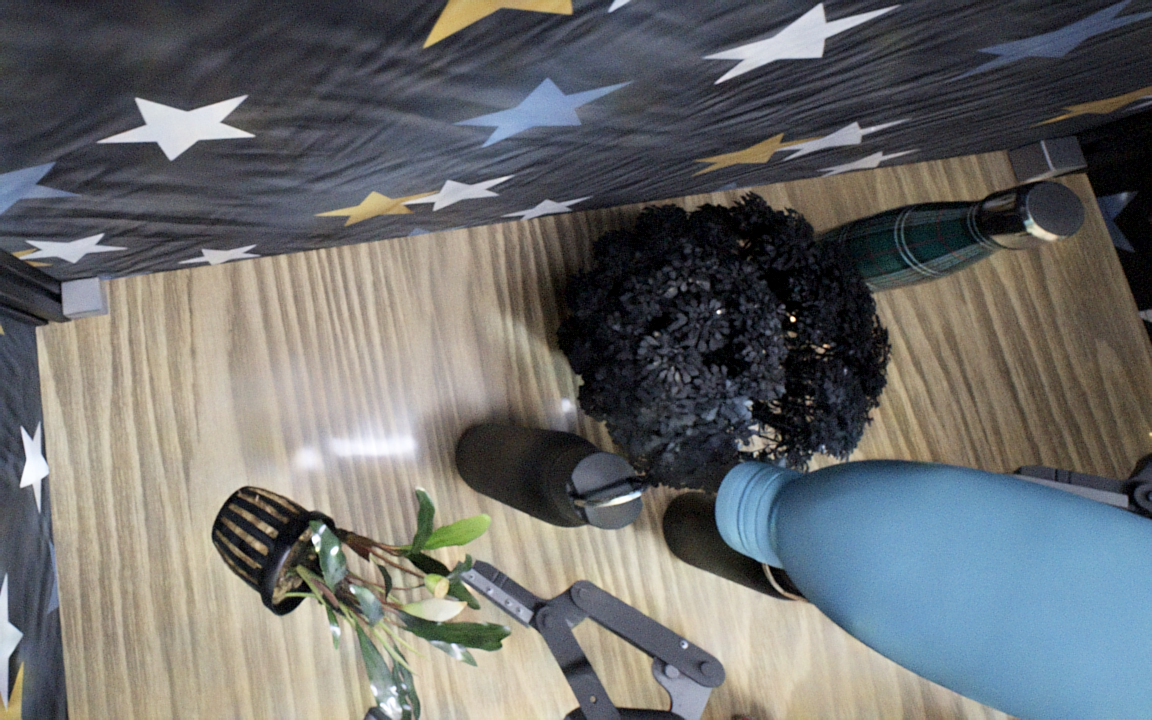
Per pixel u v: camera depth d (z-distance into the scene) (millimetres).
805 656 681
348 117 398
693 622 687
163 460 716
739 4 331
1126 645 237
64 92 318
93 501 708
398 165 501
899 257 582
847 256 560
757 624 686
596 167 589
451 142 468
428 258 755
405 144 458
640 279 558
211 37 290
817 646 682
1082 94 589
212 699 674
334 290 749
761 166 678
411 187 565
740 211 582
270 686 676
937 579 280
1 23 258
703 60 393
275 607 356
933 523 289
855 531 311
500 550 699
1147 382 730
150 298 747
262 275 752
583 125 474
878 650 312
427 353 736
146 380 731
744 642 683
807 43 391
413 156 486
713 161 629
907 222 576
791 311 586
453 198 621
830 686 676
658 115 477
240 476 713
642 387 553
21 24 260
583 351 608
